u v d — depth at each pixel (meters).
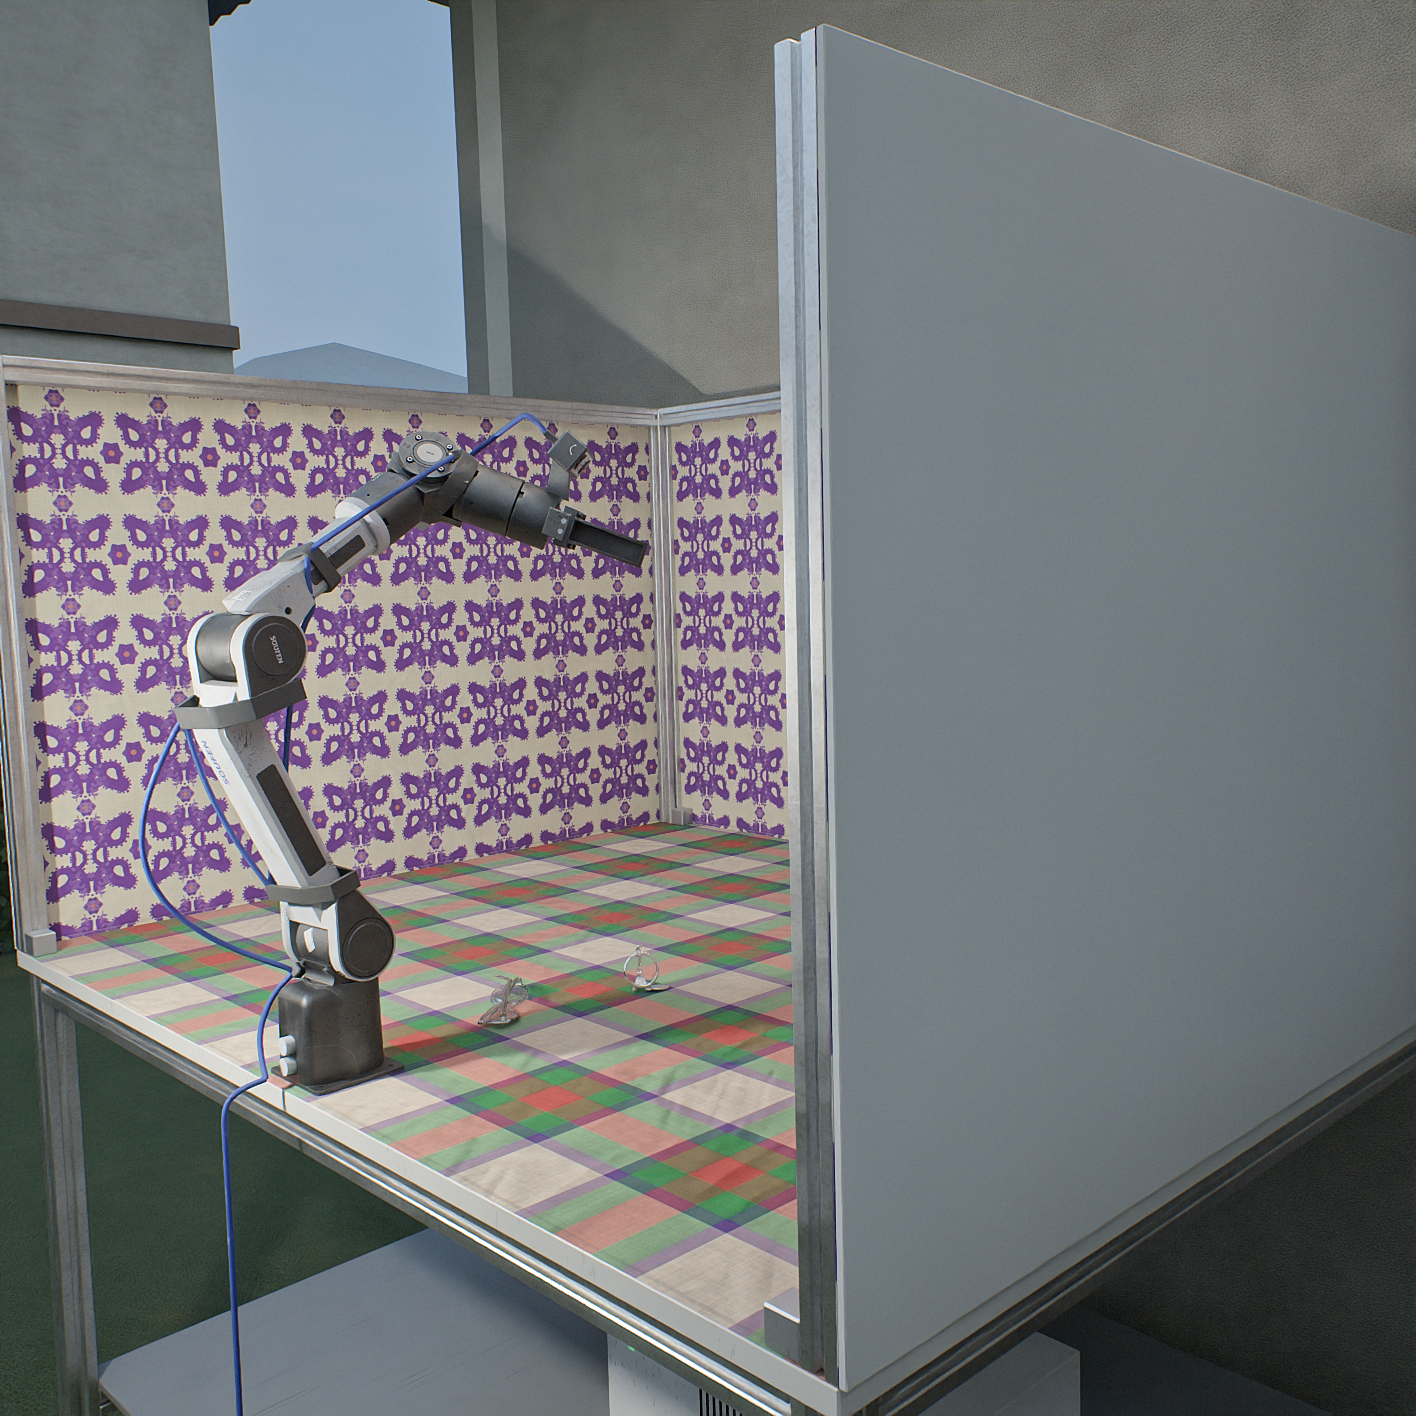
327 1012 1.258
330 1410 1.740
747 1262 0.927
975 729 0.830
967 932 0.836
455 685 2.189
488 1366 1.822
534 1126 1.160
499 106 2.913
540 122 2.826
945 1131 0.832
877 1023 0.782
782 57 0.725
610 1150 1.108
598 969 1.602
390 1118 1.186
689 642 2.448
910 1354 0.831
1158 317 0.946
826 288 0.718
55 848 1.789
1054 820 0.896
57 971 1.665
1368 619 1.222
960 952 0.833
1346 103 1.749
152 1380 1.819
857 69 0.723
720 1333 0.854
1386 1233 1.844
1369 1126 1.845
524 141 2.867
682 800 2.500
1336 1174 1.882
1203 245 0.982
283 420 1.966
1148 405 0.945
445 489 1.309
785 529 0.754
